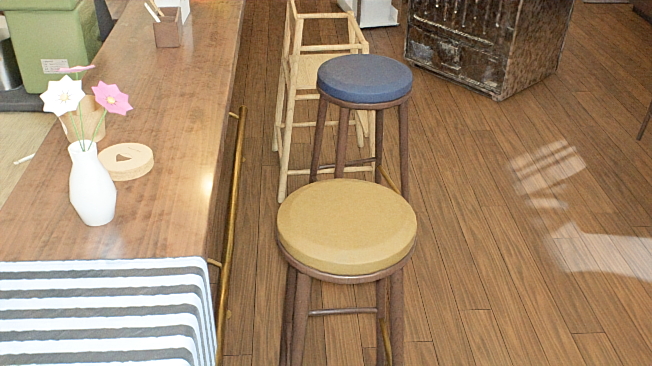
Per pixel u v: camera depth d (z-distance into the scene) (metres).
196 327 0.751
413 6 3.728
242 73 3.799
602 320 2.172
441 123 3.326
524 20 3.280
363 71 2.073
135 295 0.776
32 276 0.801
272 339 2.071
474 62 3.559
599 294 2.278
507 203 2.736
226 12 1.639
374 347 2.052
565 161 3.034
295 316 1.433
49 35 1.415
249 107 3.433
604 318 2.180
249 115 3.357
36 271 0.809
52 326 0.732
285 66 2.693
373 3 4.408
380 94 1.974
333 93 2.012
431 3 3.619
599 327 2.144
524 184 2.862
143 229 0.886
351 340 2.074
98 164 0.851
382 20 4.504
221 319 1.822
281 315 2.161
